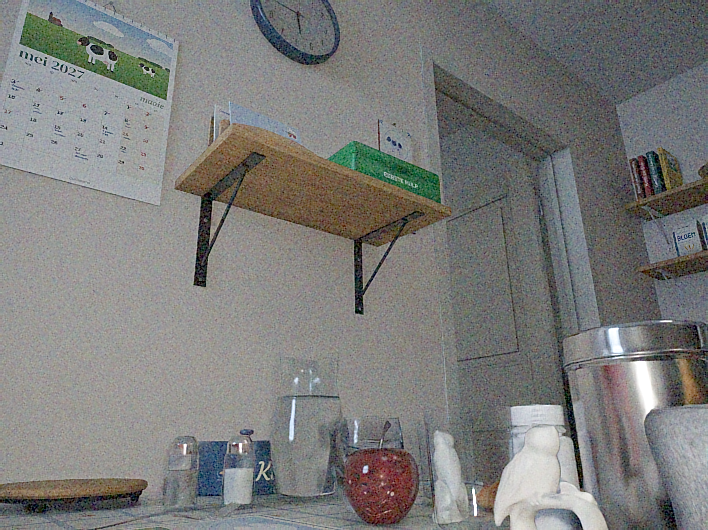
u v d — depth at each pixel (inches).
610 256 89.40
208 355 39.29
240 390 40.16
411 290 55.43
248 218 44.87
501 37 85.62
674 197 91.80
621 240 94.23
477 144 114.61
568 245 86.70
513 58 86.34
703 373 13.84
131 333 36.21
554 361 82.12
